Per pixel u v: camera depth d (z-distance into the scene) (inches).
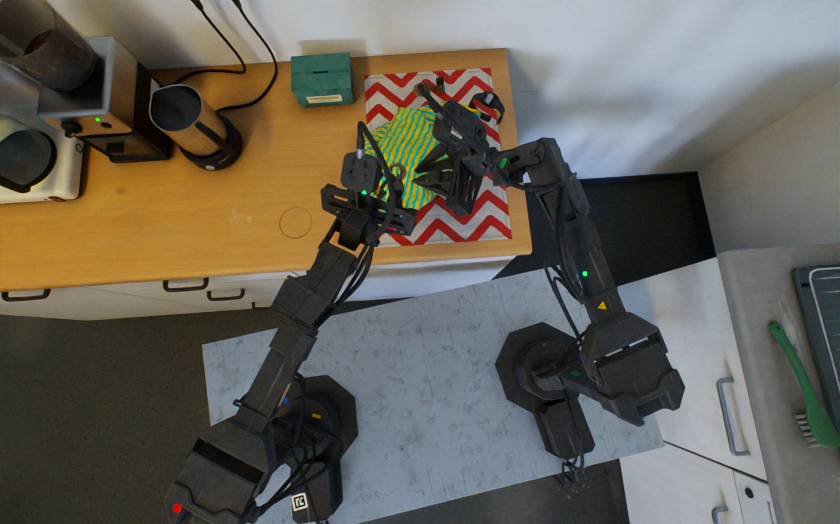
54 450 62.27
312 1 30.17
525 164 19.80
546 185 18.93
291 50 34.88
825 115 47.57
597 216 70.39
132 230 32.80
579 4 32.29
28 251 32.40
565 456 33.14
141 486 61.29
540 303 37.82
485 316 37.55
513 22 33.62
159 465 61.90
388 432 35.45
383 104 35.19
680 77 42.80
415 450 35.16
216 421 35.57
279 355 19.66
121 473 61.65
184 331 66.04
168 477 61.56
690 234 69.80
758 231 57.96
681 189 71.49
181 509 18.24
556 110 47.33
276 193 33.50
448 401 36.00
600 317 19.80
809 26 36.68
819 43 39.08
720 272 35.45
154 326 66.19
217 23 31.50
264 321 66.43
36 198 32.15
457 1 31.13
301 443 28.56
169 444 62.52
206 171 33.87
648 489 51.20
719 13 34.33
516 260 68.72
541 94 43.96
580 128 51.92
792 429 31.66
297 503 32.32
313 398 33.45
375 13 31.68
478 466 34.92
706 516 40.65
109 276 32.02
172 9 29.95
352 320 37.42
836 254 34.57
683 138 56.86
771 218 55.71
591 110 47.89
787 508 30.59
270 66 35.94
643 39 36.75
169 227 32.86
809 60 41.57
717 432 38.26
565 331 37.31
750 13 34.59
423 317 37.51
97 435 62.74
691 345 41.07
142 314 59.84
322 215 33.13
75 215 33.04
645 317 49.09
